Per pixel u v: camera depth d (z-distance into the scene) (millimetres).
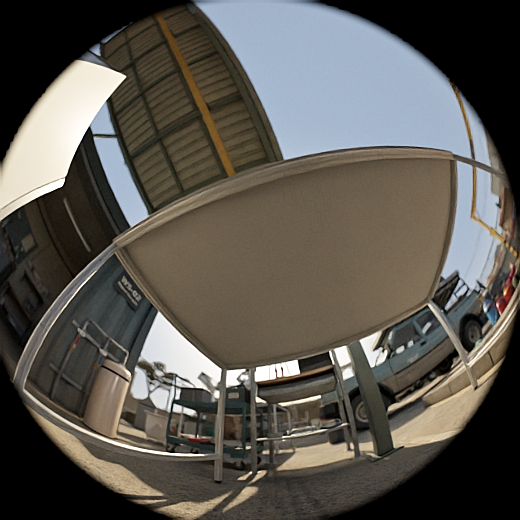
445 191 366
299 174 414
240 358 928
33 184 217
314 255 551
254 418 911
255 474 458
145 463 284
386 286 644
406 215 457
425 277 632
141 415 1788
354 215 472
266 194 446
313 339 831
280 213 476
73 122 229
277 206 465
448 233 466
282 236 515
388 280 624
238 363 970
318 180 421
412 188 397
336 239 519
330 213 473
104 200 1607
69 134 263
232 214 476
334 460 484
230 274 588
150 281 606
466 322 1466
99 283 1389
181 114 1966
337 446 918
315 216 479
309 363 1251
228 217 481
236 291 630
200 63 1341
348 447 641
